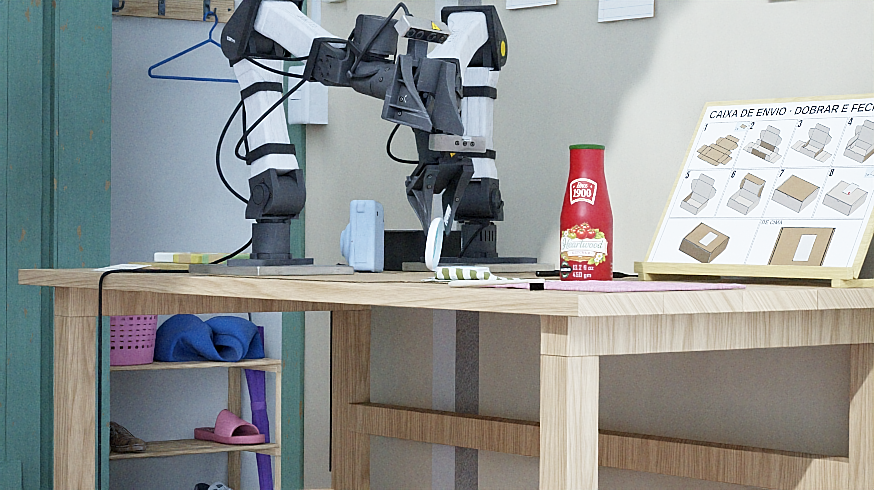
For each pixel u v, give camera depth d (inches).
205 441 238.75
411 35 125.93
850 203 123.74
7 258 205.27
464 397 160.28
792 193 127.66
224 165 244.65
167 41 239.74
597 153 126.78
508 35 156.32
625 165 146.68
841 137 126.98
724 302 112.55
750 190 130.47
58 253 209.45
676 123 142.83
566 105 151.39
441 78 127.70
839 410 131.76
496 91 149.36
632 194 146.14
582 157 126.68
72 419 149.93
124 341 225.33
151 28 238.43
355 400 165.26
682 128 142.39
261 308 159.74
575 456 109.41
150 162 238.56
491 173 147.85
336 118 173.03
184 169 241.33
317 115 173.31
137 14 236.38
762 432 136.77
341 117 172.50
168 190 240.06
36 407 207.37
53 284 148.20
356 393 165.31
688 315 114.37
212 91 243.53
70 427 149.83
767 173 130.12
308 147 176.10
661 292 110.49
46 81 209.41
